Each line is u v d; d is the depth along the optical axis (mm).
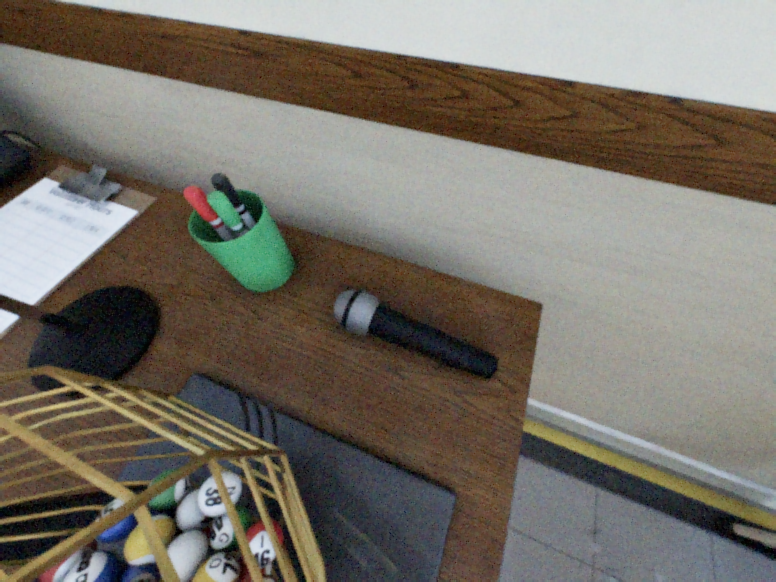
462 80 227
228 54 284
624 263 323
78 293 374
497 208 325
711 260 281
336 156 350
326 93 279
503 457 273
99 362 313
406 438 283
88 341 317
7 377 90
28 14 336
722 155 206
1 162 462
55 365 311
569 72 204
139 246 410
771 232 241
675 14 165
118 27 305
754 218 237
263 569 157
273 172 421
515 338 330
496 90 224
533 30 192
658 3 164
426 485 254
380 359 322
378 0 210
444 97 243
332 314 351
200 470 263
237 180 473
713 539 800
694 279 306
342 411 296
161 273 386
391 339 304
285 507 110
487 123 247
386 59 235
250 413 286
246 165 431
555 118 225
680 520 678
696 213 250
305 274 380
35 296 369
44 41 363
